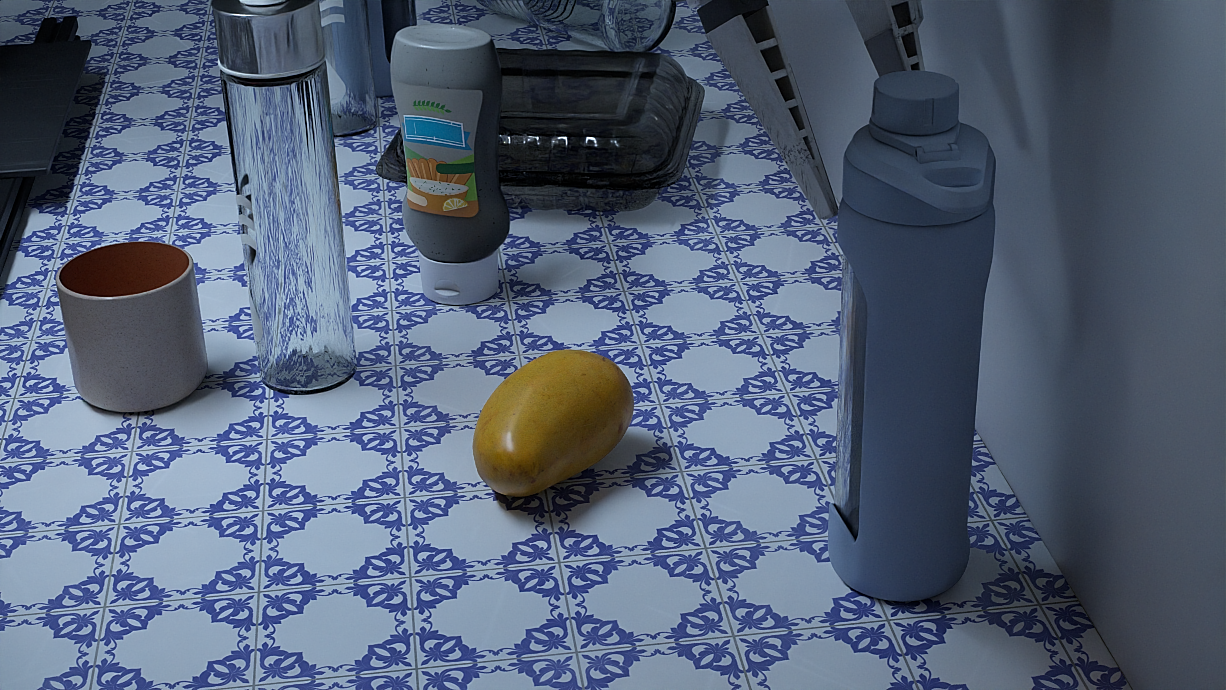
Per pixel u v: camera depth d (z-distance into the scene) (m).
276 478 1.058
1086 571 0.922
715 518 1.011
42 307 1.256
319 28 1.059
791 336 1.193
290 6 1.041
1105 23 0.838
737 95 1.575
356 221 1.367
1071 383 0.920
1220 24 0.723
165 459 1.079
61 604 0.956
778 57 0.863
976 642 0.909
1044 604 0.935
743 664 0.899
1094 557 0.909
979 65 1.021
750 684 0.885
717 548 0.986
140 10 1.821
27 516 1.030
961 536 0.930
